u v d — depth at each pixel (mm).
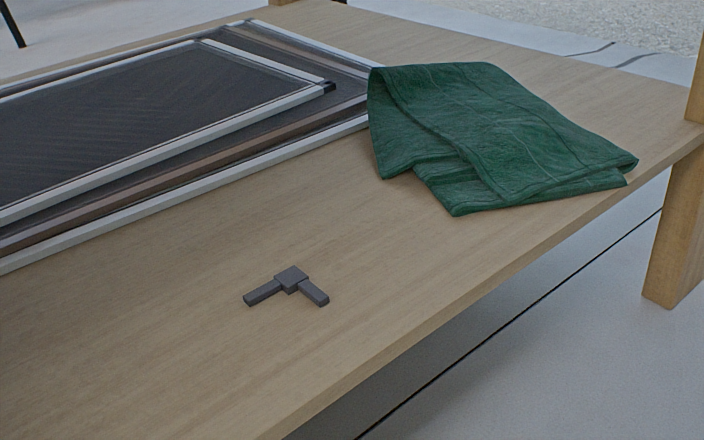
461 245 460
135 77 765
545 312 724
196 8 2066
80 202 531
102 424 349
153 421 347
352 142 620
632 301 728
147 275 462
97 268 474
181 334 405
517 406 616
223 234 499
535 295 750
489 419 606
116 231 516
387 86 628
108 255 488
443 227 482
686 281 702
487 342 691
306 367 371
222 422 343
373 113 615
